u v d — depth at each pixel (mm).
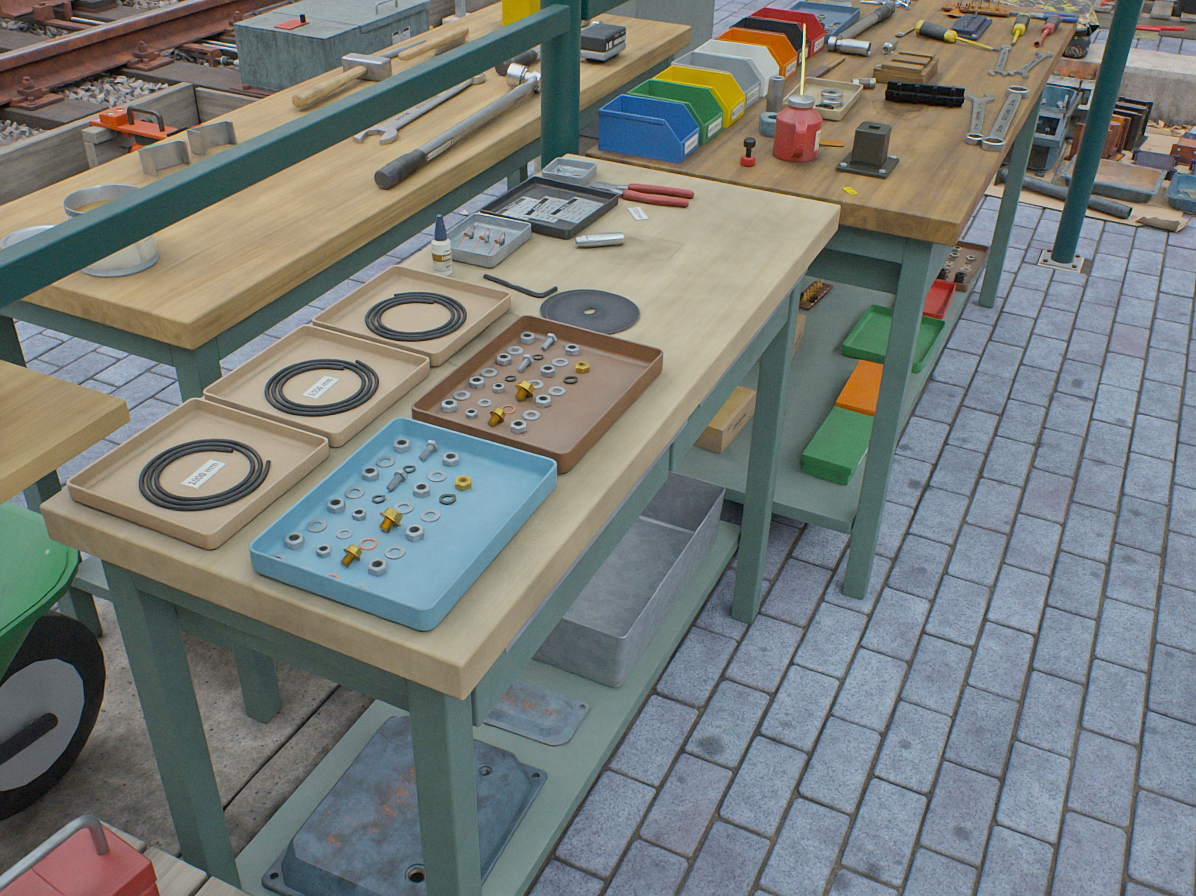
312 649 1138
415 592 1068
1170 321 3480
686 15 3355
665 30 2860
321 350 1442
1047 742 2085
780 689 2180
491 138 2177
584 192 1884
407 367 1411
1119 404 3065
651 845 1884
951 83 2531
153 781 1923
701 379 1423
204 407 1310
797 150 2051
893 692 2179
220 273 1673
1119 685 2204
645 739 2073
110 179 1968
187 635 2213
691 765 2025
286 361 1418
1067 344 3348
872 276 2078
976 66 2647
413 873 1599
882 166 2070
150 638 1270
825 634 2307
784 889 1821
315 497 1161
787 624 2330
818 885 1828
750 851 1879
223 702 2073
